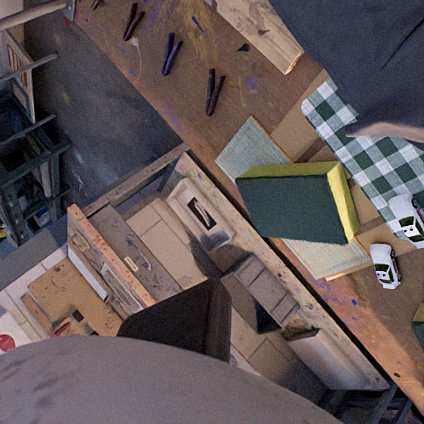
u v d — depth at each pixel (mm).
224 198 1844
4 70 3068
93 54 2317
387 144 368
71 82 2770
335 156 427
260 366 2180
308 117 421
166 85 572
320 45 347
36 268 1940
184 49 498
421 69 275
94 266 1739
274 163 503
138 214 2290
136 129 2473
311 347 1943
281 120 454
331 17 318
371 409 1997
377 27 302
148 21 513
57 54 2668
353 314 568
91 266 1767
